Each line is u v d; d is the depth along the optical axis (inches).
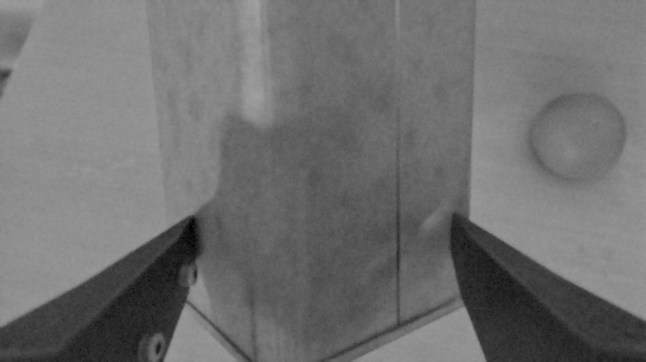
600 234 10.94
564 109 10.54
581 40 12.54
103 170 12.29
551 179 11.42
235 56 3.59
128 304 3.53
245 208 3.82
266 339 3.94
